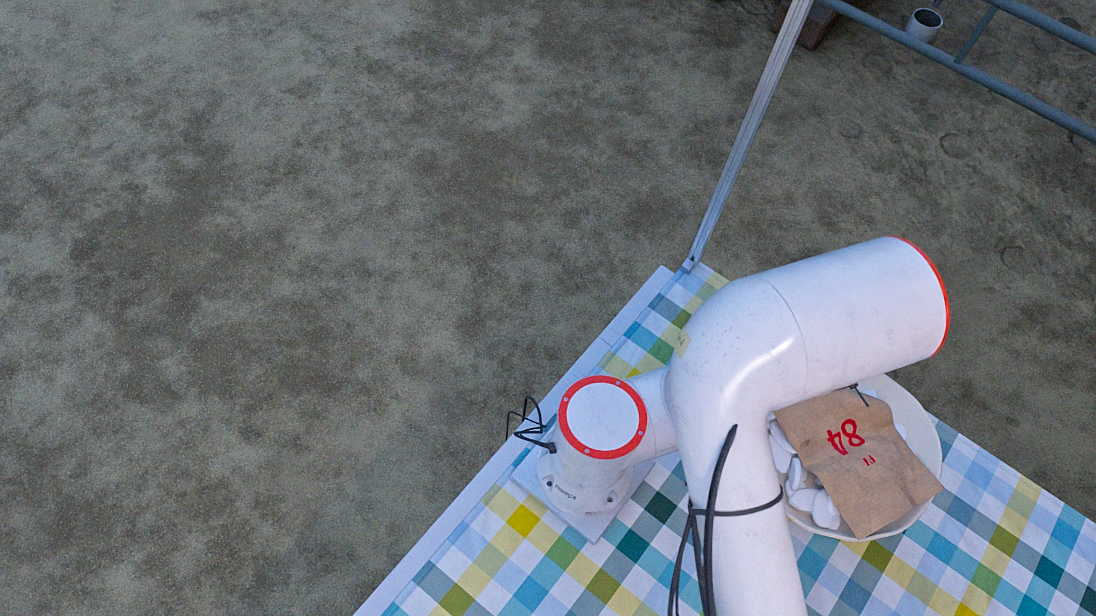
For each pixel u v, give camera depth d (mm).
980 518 1207
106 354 2110
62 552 1849
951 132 2733
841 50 2907
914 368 2250
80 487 1928
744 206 2506
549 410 1255
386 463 2011
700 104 2719
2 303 2166
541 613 1098
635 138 2620
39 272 2222
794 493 1095
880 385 1196
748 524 633
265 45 2728
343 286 2264
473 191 2465
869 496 1069
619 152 2585
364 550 1899
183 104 2570
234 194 2401
